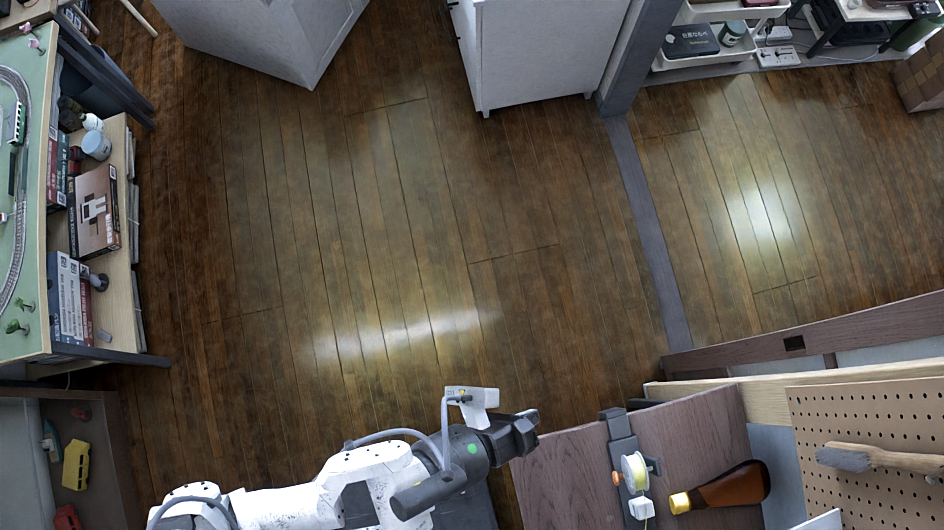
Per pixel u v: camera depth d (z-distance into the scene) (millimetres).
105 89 1617
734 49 1911
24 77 1240
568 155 1918
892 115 1966
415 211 1881
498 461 760
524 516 1018
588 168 1909
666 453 1038
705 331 1801
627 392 1766
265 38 1686
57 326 1434
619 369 1780
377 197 1891
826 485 747
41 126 1208
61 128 1966
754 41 1841
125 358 1494
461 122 1942
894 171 1916
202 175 1913
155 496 1695
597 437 1046
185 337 1802
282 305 1823
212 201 1894
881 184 1904
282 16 1559
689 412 1053
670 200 1887
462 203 1886
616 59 1663
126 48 2032
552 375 1778
